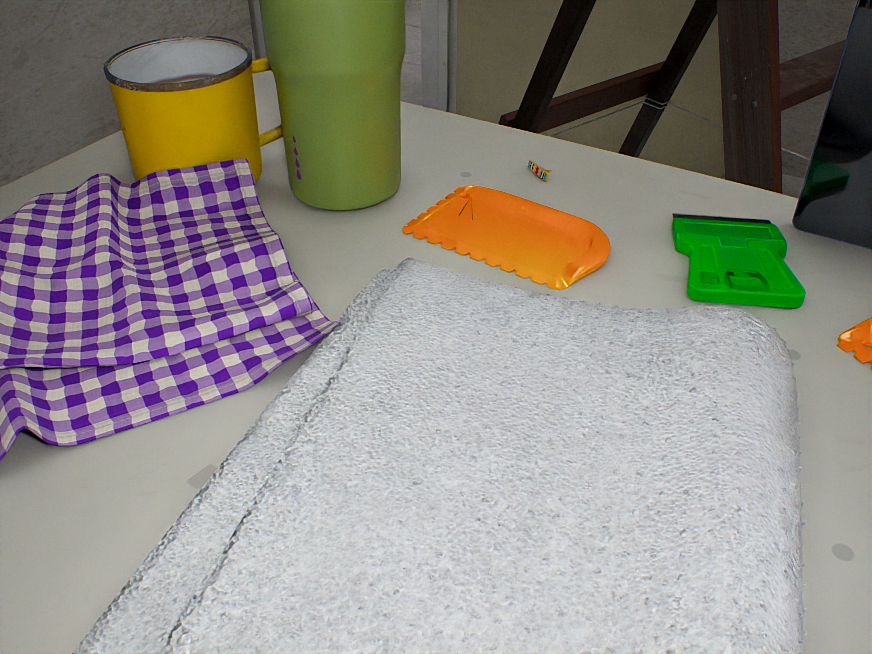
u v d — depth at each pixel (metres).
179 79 0.532
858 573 0.291
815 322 0.410
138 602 0.263
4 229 0.440
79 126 1.281
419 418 0.325
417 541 0.279
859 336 0.395
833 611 0.279
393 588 0.264
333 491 0.294
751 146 1.147
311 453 0.308
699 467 0.293
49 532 0.306
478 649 0.247
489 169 0.544
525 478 0.302
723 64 1.137
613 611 0.255
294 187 0.504
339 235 0.477
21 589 0.286
